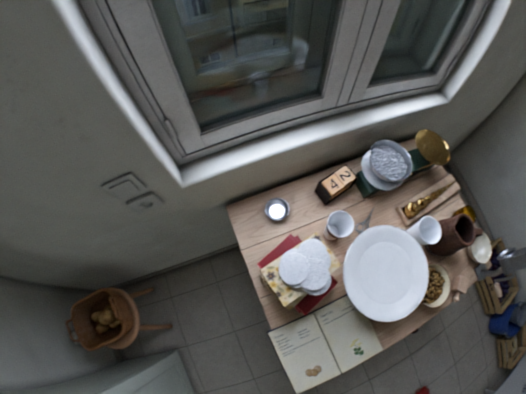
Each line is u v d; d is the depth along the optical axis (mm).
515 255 485
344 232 705
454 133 1158
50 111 256
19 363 443
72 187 422
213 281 1420
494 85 727
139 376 755
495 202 1284
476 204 1479
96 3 207
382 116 699
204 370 1206
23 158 288
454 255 710
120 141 384
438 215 771
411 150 813
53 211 453
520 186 1019
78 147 344
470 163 1443
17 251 507
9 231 413
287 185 832
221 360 1233
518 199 1057
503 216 1226
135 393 671
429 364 1135
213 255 1483
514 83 780
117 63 311
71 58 211
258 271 724
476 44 493
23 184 332
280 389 1155
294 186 830
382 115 700
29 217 420
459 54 573
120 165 439
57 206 446
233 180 697
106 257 852
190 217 820
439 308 644
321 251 539
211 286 1409
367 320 643
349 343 619
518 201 1060
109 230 662
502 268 538
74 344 873
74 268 822
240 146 661
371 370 1169
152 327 1113
